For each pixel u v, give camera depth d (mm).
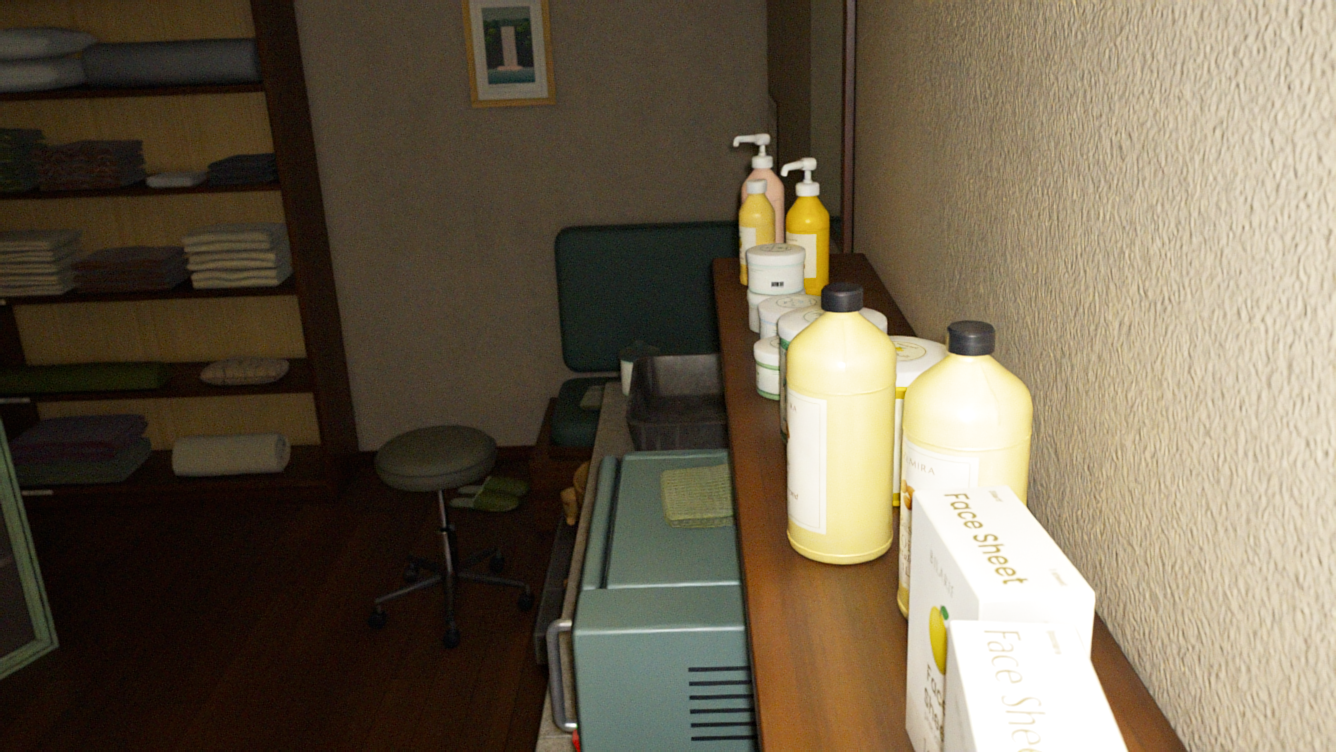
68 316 4307
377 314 4303
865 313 1096
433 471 3136
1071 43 829
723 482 1353
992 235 1064
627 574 1189
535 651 3121
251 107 4039
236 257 3907
